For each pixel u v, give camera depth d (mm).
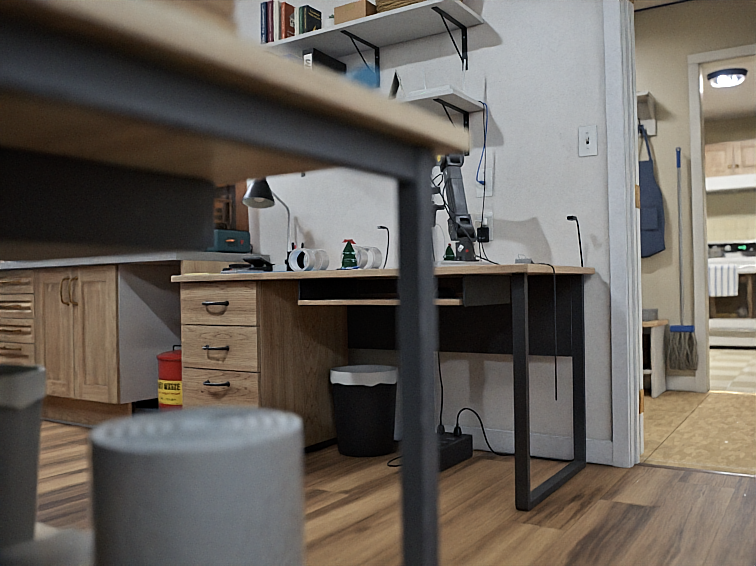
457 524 1975
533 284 2656
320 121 760
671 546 1765
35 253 1178
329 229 3292
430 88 2706
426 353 939
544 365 2727
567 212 2676
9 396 1120
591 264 2627
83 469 2641
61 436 3256
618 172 2556
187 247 1162
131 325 3325
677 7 4328
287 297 2776
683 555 1703
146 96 564
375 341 3045
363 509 2127
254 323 2630
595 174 2618
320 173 3321
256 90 674
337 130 787
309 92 688
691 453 2733
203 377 2779
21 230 918
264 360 2655
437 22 2845
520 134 2779
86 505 2190
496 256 2836
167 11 538
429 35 2993
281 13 3176
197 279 2754
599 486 2317
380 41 3058
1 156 896
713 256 7236
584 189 2640
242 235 3380
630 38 2622
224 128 638
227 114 641
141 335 3373
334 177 3276
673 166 4349
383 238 3130
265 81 645
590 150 2622
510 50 2800
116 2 498
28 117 755
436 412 959
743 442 2894
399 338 951
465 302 2180
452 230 2337
